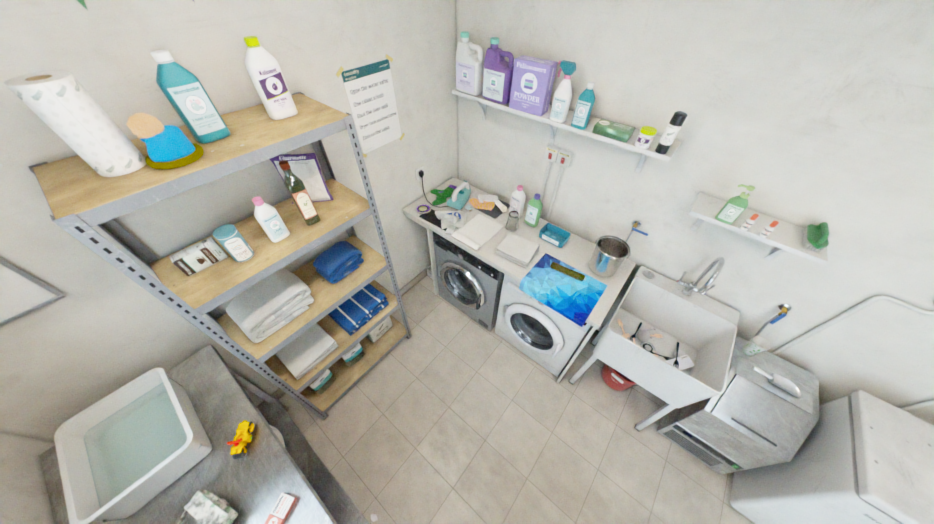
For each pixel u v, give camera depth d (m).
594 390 2.190
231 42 1.053
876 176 1.082
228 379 1.322
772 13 1.022
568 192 1.946
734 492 1.735
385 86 1.603
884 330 1.321
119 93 0.913
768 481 1.567
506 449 1.926
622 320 1.969
